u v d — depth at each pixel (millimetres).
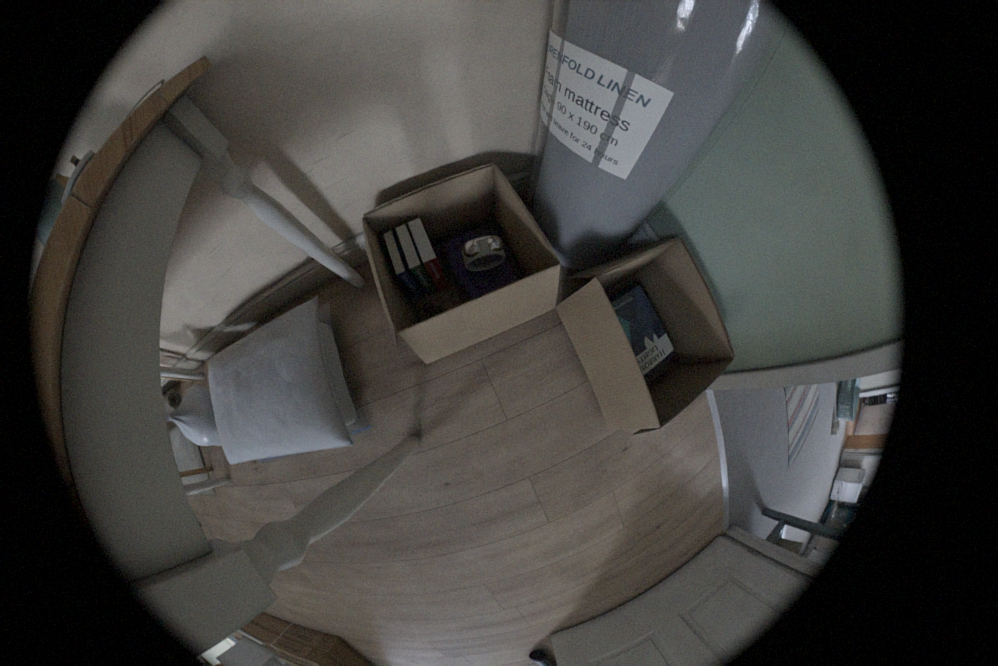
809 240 133
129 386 59
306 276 707
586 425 616
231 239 428
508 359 681
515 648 359
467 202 633
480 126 483
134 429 51
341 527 579
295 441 472
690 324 508
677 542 441
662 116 196
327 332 694
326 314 760
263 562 88
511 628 413
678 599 238
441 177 607
